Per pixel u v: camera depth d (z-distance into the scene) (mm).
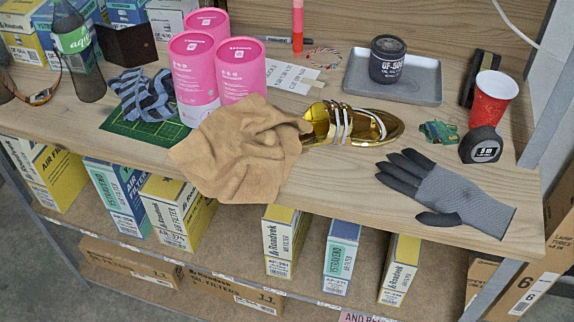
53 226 1761
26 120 864
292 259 996
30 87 938
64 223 1190
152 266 1396
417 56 948
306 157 786
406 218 699
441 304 1013
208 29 768
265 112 740
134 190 1038
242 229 1163
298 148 756
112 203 1042
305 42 1006
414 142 807
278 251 976
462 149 764
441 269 1075
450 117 851
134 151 800
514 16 853
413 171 745
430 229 684
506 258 711
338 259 914
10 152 1034
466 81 856
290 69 947
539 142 713
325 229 1161
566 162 1083
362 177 755
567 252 1097
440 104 877
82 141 820
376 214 705
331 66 948
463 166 768
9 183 1114
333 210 720
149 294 1453
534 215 695
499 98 725
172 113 854
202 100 783
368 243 1130
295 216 906
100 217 1188
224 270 1085
